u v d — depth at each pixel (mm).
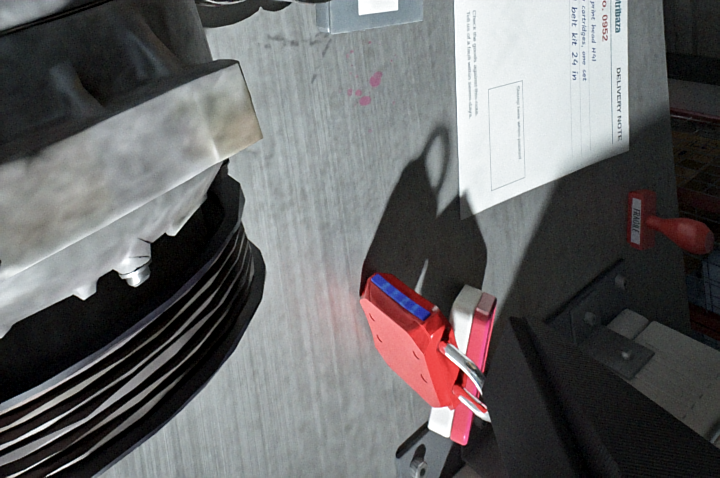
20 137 138
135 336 164
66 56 147
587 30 522
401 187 403
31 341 161
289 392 357
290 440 360
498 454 438
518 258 479
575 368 83
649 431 76
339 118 369
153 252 178
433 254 423
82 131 133
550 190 501
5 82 140
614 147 553
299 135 353
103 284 168
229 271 189
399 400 409
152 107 142
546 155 495
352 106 375
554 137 501
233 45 324
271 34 338
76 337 164
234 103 152
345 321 380
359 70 377
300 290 358
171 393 169
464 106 433
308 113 356
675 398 468
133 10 162
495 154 457
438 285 427
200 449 327
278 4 339
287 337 355
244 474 343
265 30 336
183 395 168
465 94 434
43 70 144
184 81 147
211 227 210
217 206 220
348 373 383
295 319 357
